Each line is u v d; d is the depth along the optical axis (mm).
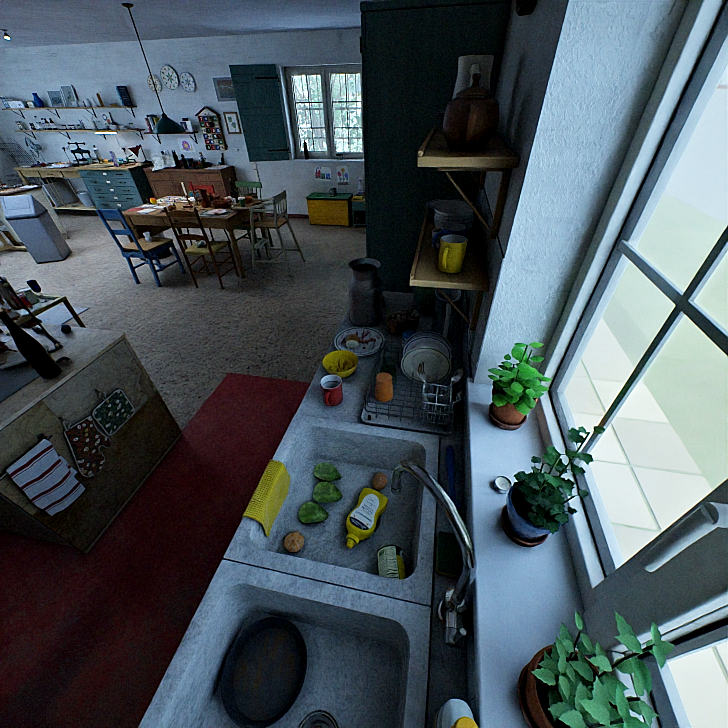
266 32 4649
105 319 3537
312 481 1207
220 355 3009
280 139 5441
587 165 671
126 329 3376
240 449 2206
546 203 727
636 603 446
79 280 4310
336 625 850
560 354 898
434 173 1614
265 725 715
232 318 3506
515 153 835
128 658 1394
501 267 833
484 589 637
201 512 1877
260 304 3729
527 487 626
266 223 4108
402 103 1469
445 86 1405
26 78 5716
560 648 444
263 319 3479
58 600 1560
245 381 2730
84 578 1629
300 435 1175
